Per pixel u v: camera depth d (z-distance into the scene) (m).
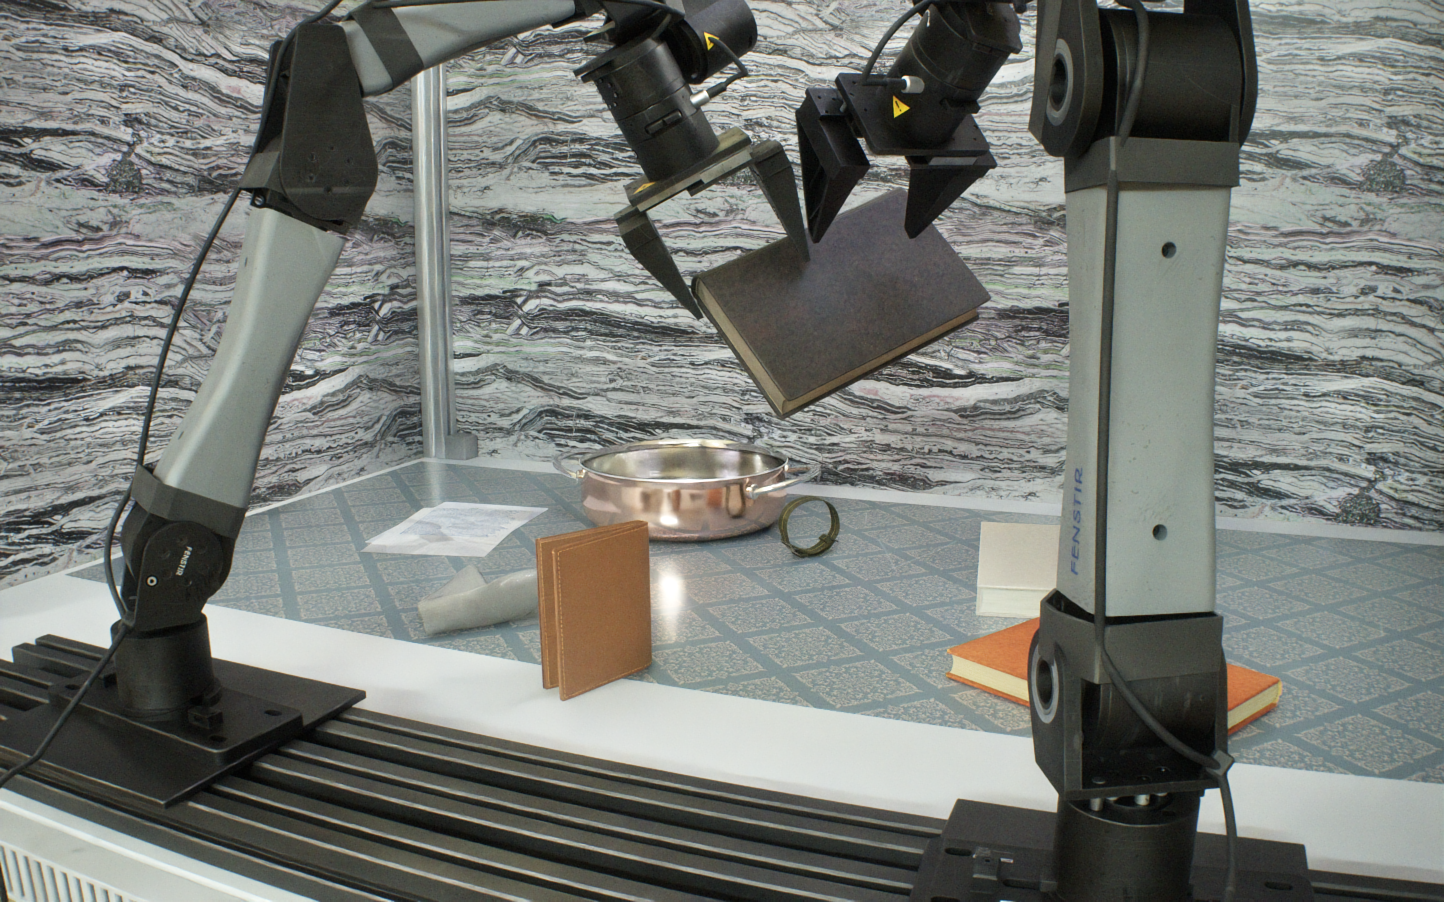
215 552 0.717
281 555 1.295
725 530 1.336
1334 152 1.312
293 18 1.499
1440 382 1.306
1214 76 0.451
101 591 1.156
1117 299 0.477
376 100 1.678
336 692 0.795
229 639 1.025
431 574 1.227
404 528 1.410
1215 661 0.484
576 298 1.745
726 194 1.626
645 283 1.697
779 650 1.005
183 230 1.360
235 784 0.666
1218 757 0.484
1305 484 1.391
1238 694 0.822
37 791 0.704
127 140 1.267
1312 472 1.385
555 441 1.801
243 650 0.999
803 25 1.541
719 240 1.641
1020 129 1.456
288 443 1.563
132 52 1.259
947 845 0.572
